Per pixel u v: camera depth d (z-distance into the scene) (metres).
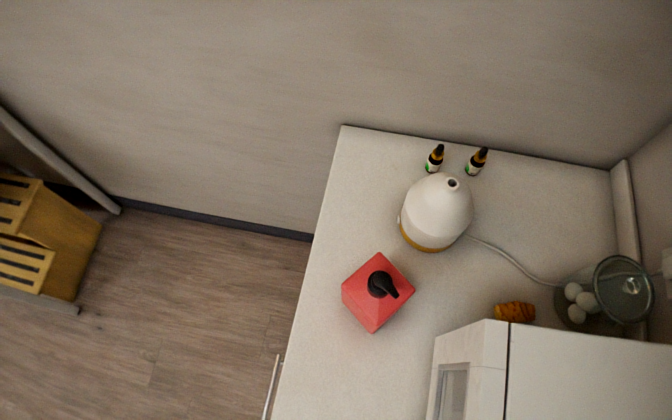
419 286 0.656
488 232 0.700
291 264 1.584
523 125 0.702
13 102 0.989
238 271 1.568
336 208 0.717
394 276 0.534
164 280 1.546
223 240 1.625
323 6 0.551
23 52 0.767
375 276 0.480
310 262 0.672
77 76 0.822
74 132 1.094
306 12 0.566
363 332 0.622
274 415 0.566
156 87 0.812
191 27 0.633
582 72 0.560
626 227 0.672
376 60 0.629
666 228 0.581
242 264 1.581
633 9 0.446
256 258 1.593
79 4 0.616
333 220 0.707
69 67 0.794
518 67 0.581
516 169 0.759
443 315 0.635
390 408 0.573
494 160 0.768
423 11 0.527
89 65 0.777
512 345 0.349
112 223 1.650
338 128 0.827
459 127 0.745
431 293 0.651
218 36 0.643
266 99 0.782
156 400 1.347
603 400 0.326
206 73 0.740
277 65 0.684
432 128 0.764
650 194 0.636
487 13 0.508
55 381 1.355
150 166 1.218
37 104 0.975
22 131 1.079
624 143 0.682
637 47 0.495
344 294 0.556
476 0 0.493
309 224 1.431
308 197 1.200
